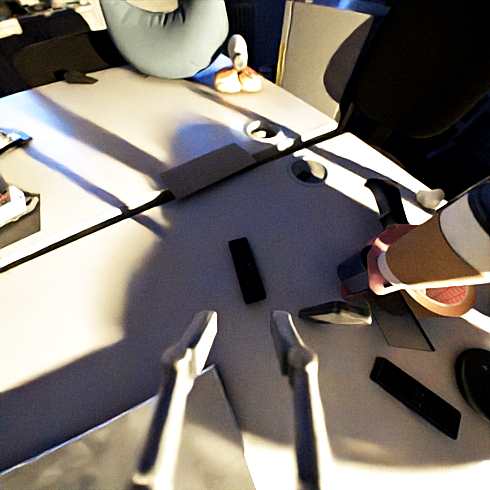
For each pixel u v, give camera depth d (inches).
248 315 8.30
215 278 9.17
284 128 15.63
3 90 54.71
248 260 9.21
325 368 7.27
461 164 58.54
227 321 8.16
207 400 6.27
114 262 9.55
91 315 8.19
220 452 5.57
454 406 6.50
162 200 12.49
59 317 8.11
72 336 7.73
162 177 12.34
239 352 7.56
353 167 13.59
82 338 7.70
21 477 4.99
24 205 10.37
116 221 12.21
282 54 33.85
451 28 17.71
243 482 5.20
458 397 6.64
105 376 7.03
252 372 7.20
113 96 19.04
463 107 19.87
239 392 6.86
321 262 9.64
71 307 8.35
